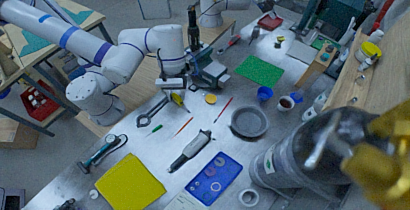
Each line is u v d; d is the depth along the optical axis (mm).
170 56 588
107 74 534
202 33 1319
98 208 553
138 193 577
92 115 841
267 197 566
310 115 655
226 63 894
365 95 387
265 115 695
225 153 642
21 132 1416
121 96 1032
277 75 842
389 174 94
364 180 105
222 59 909
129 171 618
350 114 211
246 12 2687
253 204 493
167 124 726
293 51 928
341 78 398
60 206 516
